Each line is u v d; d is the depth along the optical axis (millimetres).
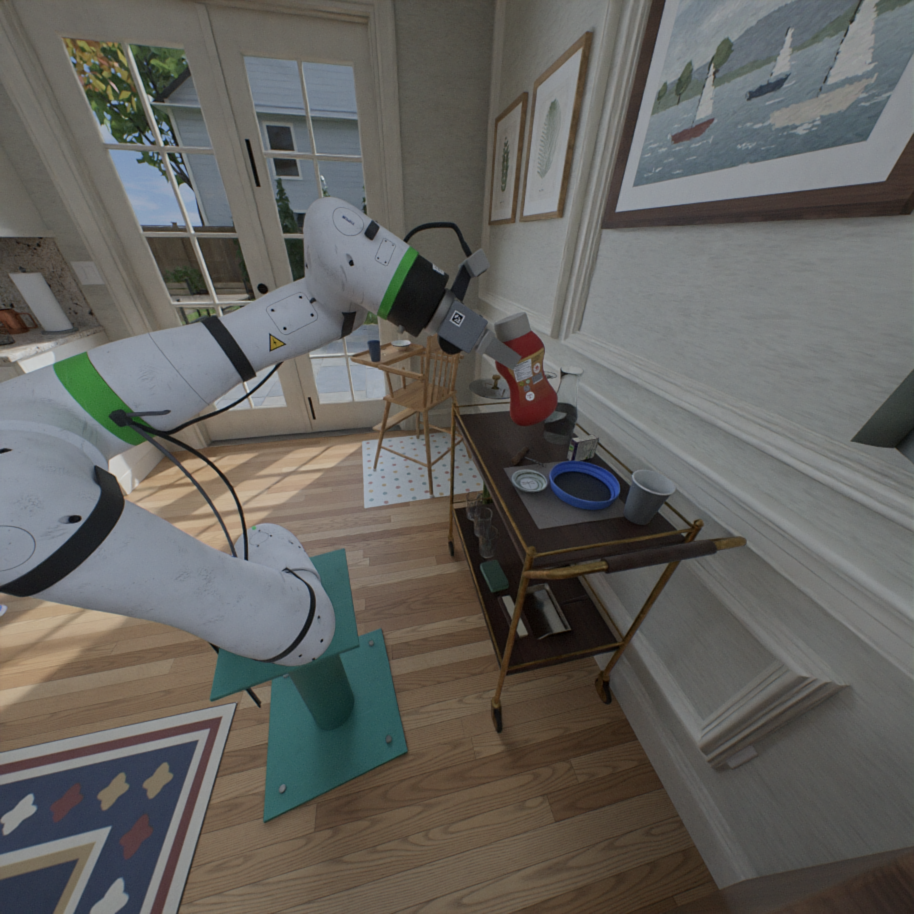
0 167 1508
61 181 1614
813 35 502
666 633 925
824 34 490
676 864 849
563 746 1045
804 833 635
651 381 864
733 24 604
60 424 334
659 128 774
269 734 1054
